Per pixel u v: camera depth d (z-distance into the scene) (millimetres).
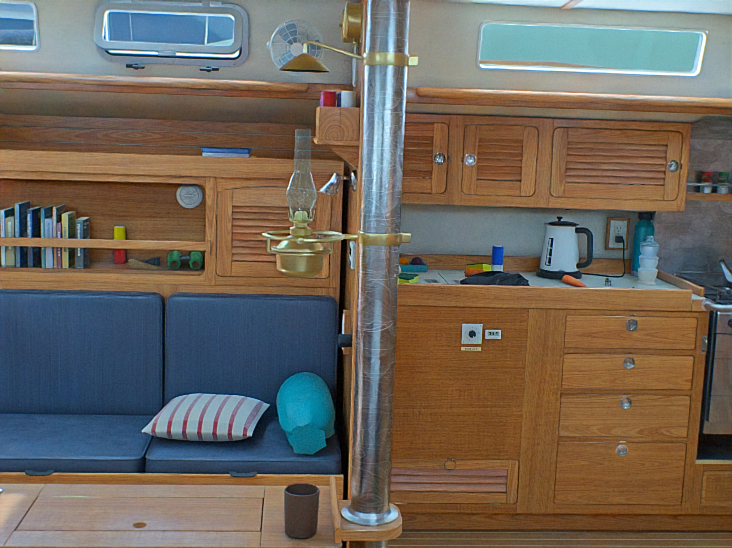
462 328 3465
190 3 3268
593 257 4100
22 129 3856
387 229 1793
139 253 3757
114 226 3735
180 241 3535
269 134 3927
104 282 3556
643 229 3974
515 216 4049
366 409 1846
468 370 3494
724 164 4051
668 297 3500
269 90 3359
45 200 3701
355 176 3126
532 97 3421
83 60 3337
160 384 3556
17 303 3468
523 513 3663
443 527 3649
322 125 2964
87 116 3851
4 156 3450
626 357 3527
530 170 3701
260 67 3382
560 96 3427
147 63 3343
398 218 1807
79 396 3529
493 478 3576
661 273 3940
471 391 3507
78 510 1885
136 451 3139
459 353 3482
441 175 3680
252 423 3240
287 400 3236
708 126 3748
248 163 3514
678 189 3755
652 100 3451
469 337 3471
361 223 1813
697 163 4042
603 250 4098
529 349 3498
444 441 3529
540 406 3534
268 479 3098
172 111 3717
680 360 3544
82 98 3514
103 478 3060
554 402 3535
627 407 3559
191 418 3196
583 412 3549
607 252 4101
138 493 1980
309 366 3576
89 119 3868
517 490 3583
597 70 3473
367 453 1858
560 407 3540
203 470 3096
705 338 3535
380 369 1833
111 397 3537
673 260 4099
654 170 3738
